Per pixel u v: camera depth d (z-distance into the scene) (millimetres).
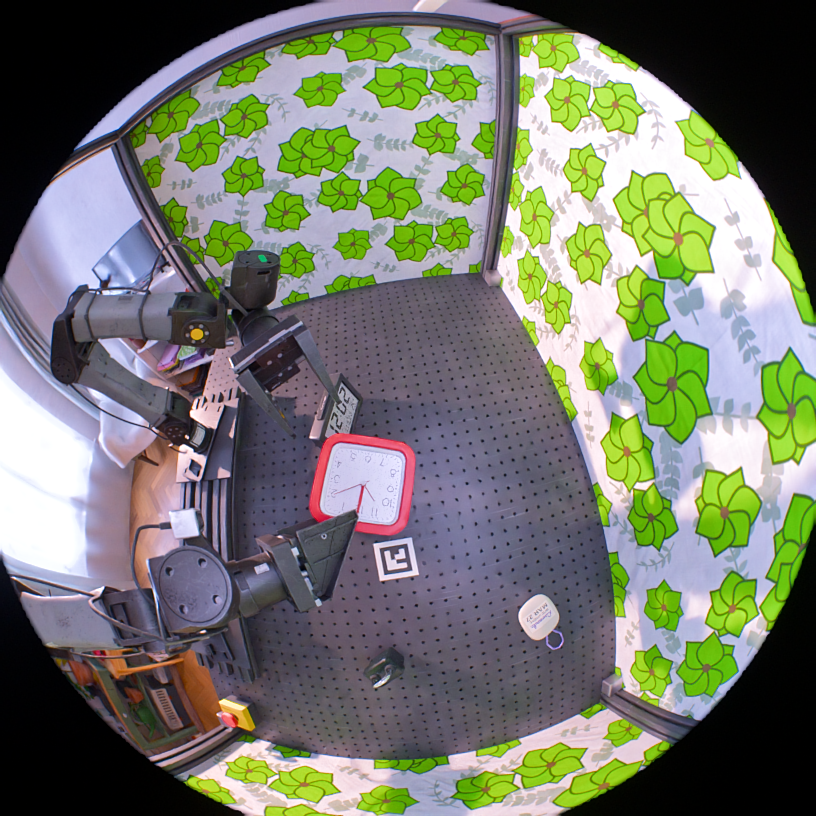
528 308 575
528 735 197
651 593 226
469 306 657
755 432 82
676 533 204
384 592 388
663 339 218
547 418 504
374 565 410
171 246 386
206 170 280
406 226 568
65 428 731
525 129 266
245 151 282
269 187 390
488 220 550
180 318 236
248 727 188
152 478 1439
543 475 454
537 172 324
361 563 413
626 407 321
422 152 381
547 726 200
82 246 398
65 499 637
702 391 166
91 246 459
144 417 313
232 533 426
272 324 298
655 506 257
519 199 431
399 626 359
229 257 521
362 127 307
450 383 555
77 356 149
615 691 184
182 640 92
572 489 435
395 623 362
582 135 163
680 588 166
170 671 719
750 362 82
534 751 139
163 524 156
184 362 1329
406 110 276
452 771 141
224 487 445
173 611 92
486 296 674
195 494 464
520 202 433
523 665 296
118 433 1106
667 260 164
